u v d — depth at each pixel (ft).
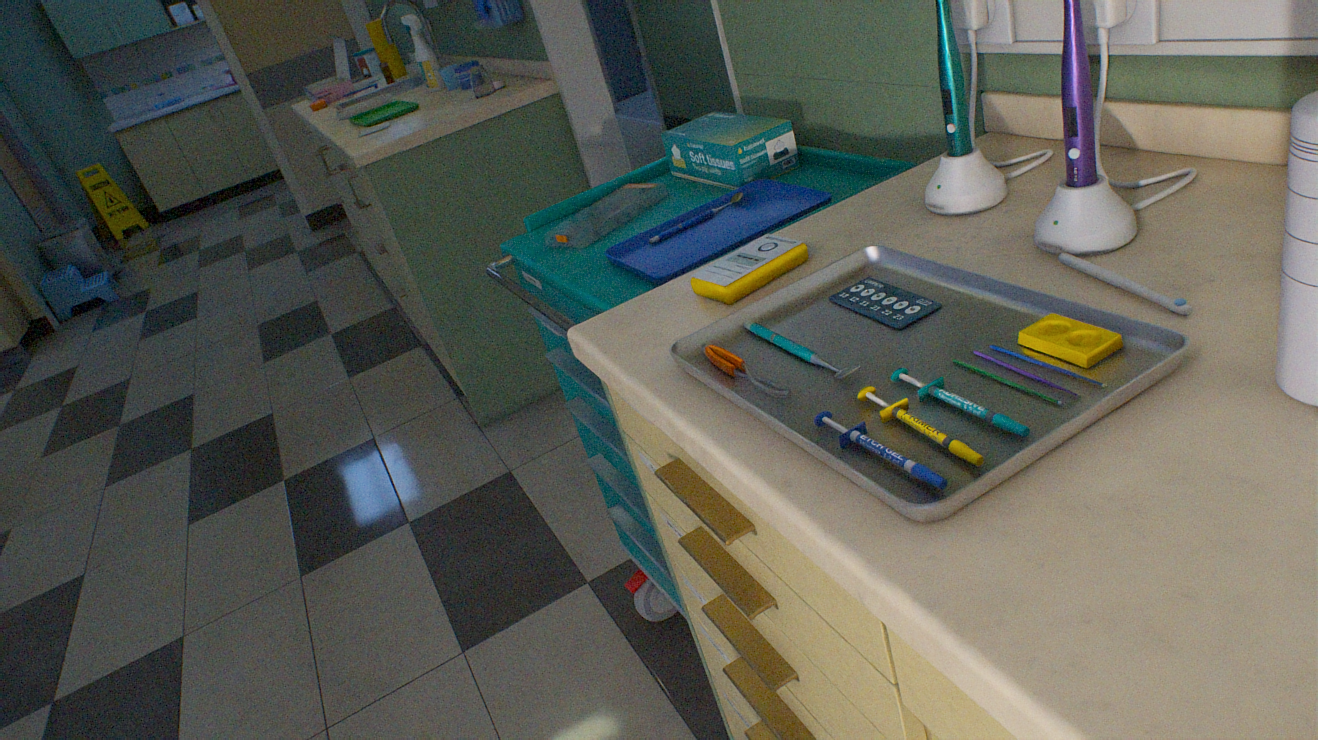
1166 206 2.646
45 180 23.412
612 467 4.980
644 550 4.865
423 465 8.781
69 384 14.423
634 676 5.613
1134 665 1.358
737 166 4.386
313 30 18.113
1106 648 1.397
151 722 6.535
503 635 6.289
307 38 18.111
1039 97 3.349
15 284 17.261
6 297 17.033
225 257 19.435
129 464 10.862
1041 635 1.452
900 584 1.636
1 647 8.018
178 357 14.081
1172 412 1.838
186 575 8.216
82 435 12.195
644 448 3.135
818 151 4.450
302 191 18.953
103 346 15.863
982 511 1.742
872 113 4.338
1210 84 2.776
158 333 15.614
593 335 2.996
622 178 5.051
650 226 4.393
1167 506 1.618
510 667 5.991
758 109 5.286
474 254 8.532
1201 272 2.275
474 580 6.938
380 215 8.655
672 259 3.890
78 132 25.327
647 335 2.877
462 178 8.255
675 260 3.869
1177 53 2.620
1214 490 1.620
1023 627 1.476
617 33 21.811
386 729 5.810
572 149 8.630
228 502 9.253
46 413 13.449
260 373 12.389
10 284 17.227
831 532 1.813
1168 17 2.596
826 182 4.235
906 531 1.754
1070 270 2.474
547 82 8.304
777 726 2.876
